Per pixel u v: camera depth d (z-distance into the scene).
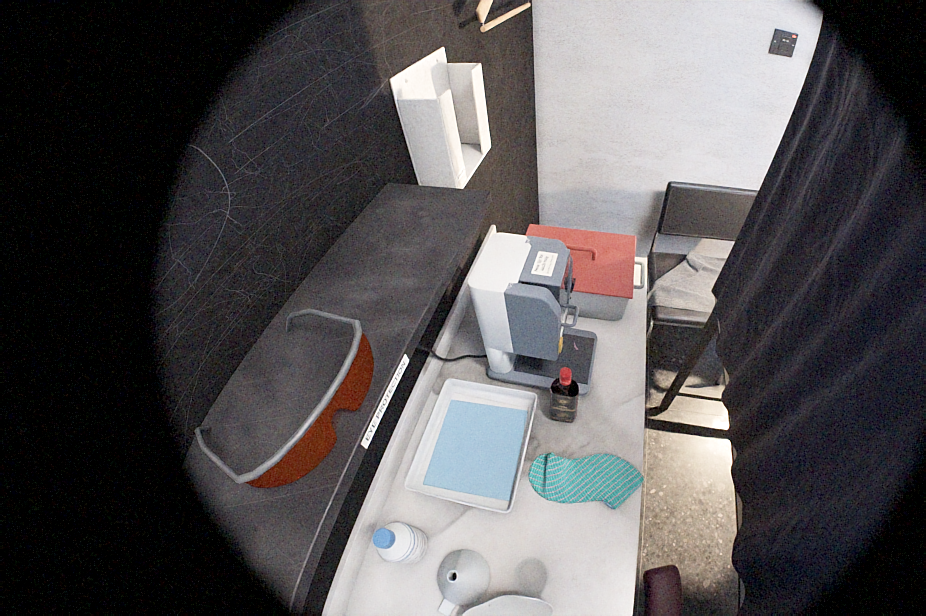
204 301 0.272
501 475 0.649
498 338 0.660
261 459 0.258
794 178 0.640
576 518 0.606
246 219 0.305
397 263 0.407
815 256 0.558
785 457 0.544
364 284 0.386
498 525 0.598
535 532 0.591
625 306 0.842
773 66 1.086
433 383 0.774
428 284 0.385
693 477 1.469
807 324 0.547
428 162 0.578
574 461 0.666
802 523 0.447
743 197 1.404
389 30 0.451
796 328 0.572
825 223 0.530
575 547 0.575
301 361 0.320
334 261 0.411
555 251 0.607
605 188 1.601
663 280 1.526
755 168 1.386
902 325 0.349
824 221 0.532
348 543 0.520
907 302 0.348
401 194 0.503
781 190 0.680
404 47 0.495
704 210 1.468
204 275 0.269
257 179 0.308
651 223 1.699
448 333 0.820
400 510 0.610
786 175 0.659
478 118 0.653
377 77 0.453
